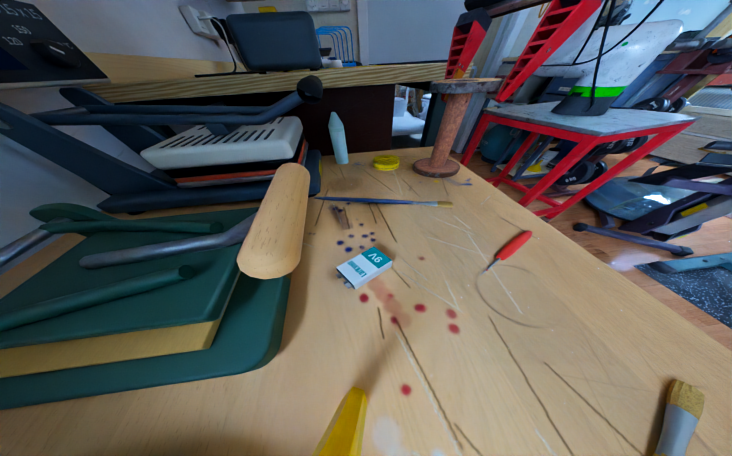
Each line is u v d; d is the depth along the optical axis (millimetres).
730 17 1263
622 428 90
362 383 108
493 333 124
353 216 228
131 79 336
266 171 224
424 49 1480
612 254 927
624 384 102
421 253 179
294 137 229
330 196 266
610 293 141
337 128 291
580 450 86
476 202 238
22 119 165
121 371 99
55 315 101
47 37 183
